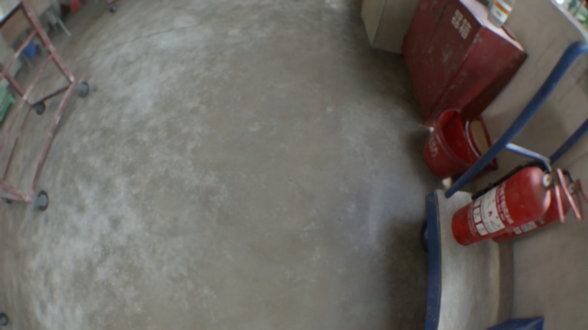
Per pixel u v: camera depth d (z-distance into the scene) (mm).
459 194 731
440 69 836
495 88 725
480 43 551
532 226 470
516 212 397
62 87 979
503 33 485
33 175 758
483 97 805
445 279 636
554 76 201
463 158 853
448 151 835
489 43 530
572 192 297
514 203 399
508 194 422
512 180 417
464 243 647
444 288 627
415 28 986
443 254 663
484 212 520
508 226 443
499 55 557
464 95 836
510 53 518
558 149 389
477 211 554
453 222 681
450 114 914
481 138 874
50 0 897
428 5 785
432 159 970
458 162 809
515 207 397
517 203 389
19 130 888
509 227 443
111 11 1623
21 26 774
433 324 613
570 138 322
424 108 1037
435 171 996
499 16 432
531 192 343
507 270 635
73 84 980
